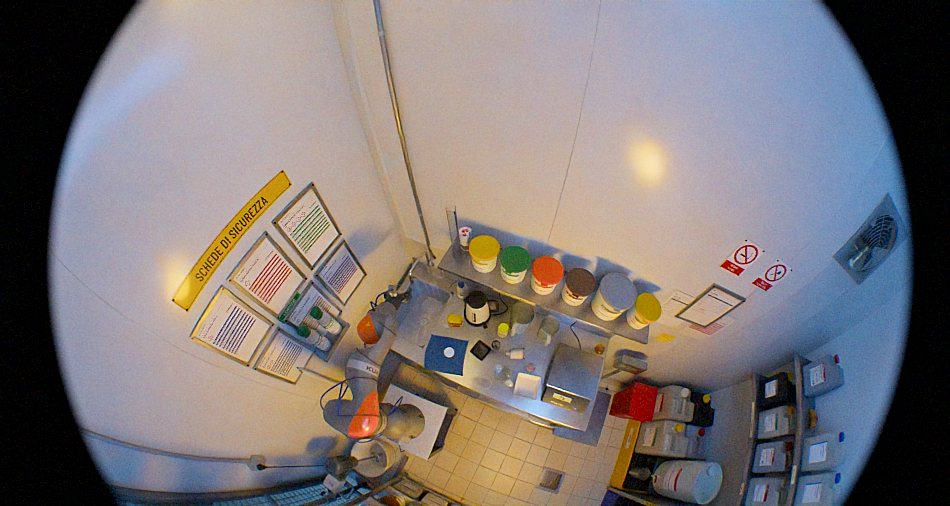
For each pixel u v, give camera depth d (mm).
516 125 728
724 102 351
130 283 226
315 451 1235
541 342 1502
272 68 464
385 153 1066
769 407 742
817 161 228
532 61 538
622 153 638
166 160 274
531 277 1166
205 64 253
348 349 1430
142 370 247
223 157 456
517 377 1351
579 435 1793
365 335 915
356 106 886
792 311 575
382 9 500
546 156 774
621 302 909
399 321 1780
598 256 1020
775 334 719
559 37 453
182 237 393
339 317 1239
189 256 430
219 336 573
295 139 691
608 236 912
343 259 1177
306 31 484
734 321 845
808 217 340
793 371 689
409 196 1255
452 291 1722
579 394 1226
